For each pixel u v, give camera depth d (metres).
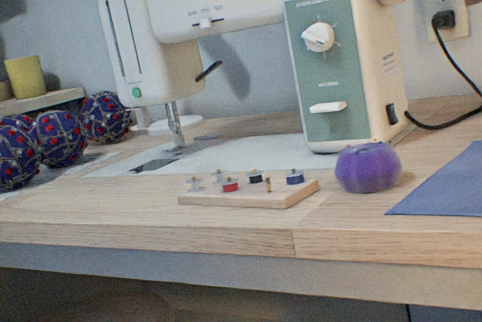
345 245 0.524
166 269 0.699
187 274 0.683
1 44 1.638
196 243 0.615
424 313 1.148
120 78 0.946
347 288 0.577
